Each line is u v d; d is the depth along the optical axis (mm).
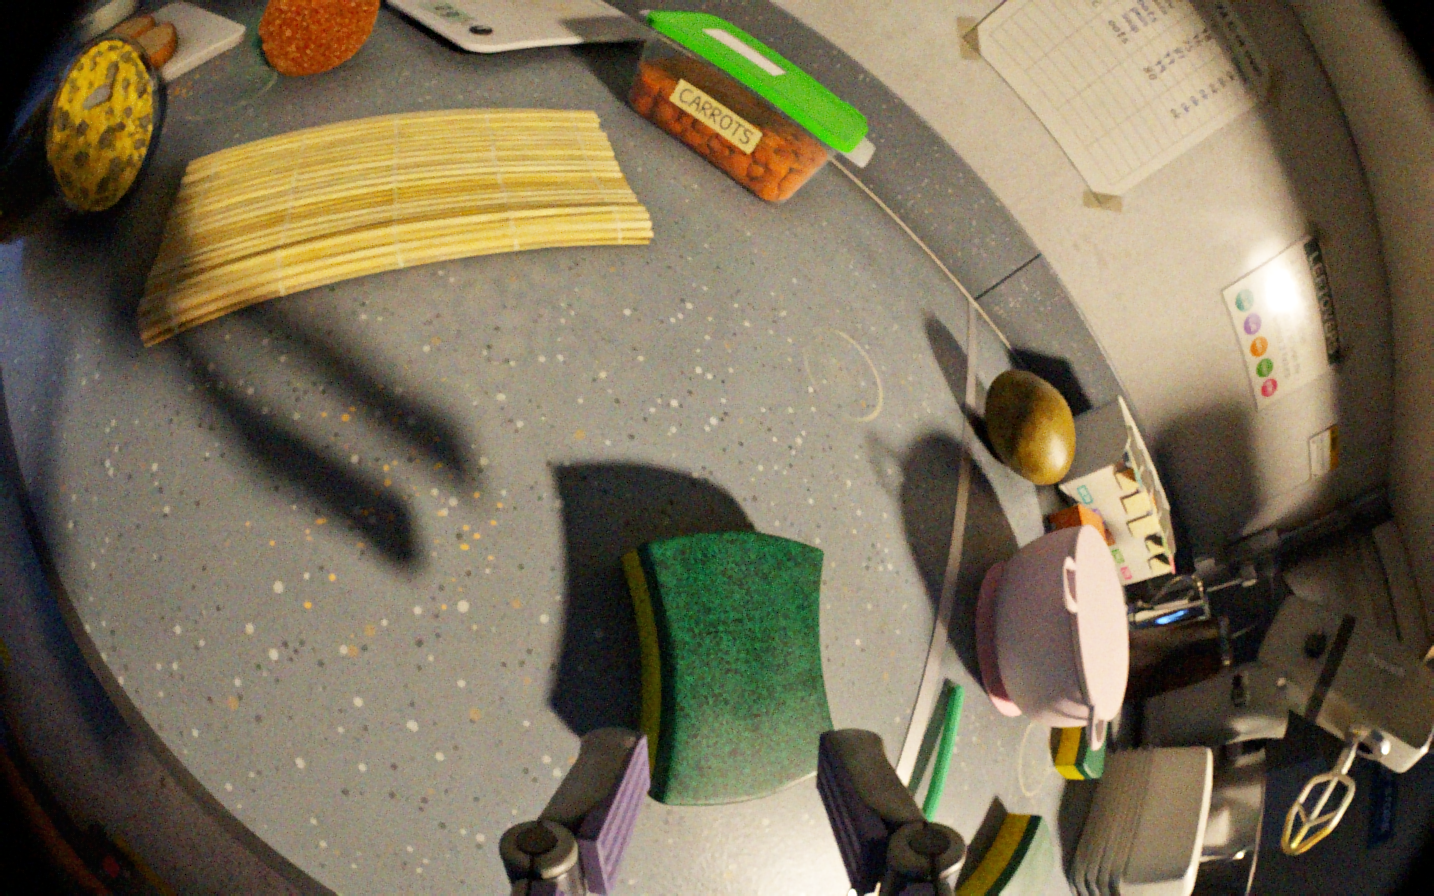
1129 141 249
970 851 179
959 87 303
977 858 180
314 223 117
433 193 152
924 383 307
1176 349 359
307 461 105
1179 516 475
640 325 194
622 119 250
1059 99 261
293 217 112
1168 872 145
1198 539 498
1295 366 252
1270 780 356
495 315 159
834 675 180
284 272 106
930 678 207
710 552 141
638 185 230
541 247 178
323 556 100
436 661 109
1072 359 428
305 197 116
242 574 82
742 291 238
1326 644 187
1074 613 183
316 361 115
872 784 63
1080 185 312
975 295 438
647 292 203
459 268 156
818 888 135
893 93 321
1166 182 253
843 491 222
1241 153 174
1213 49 122
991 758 213
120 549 51
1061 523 345
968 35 258
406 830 82
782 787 121
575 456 158
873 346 287
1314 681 181
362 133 138
